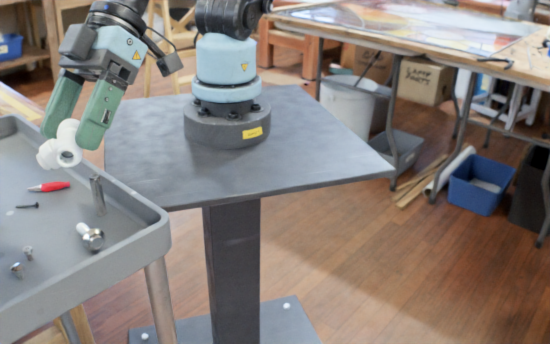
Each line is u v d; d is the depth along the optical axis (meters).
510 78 1.457
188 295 1.509
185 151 0.759
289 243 1.783
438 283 1.597
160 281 0.493
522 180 1.829
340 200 2.070
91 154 2.377
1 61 3.135
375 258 1.717
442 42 1.616
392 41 1.604
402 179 2.259
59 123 0.510
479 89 3.259
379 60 3.199
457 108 2.632
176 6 4.841
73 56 0.467
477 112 3.152
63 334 1.063
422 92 3.204
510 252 1.758
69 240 0.469
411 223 1.926
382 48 1.713
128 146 0.769
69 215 0.509
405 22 1.932
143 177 0.679
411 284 1.592
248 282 0.971
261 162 0.734
